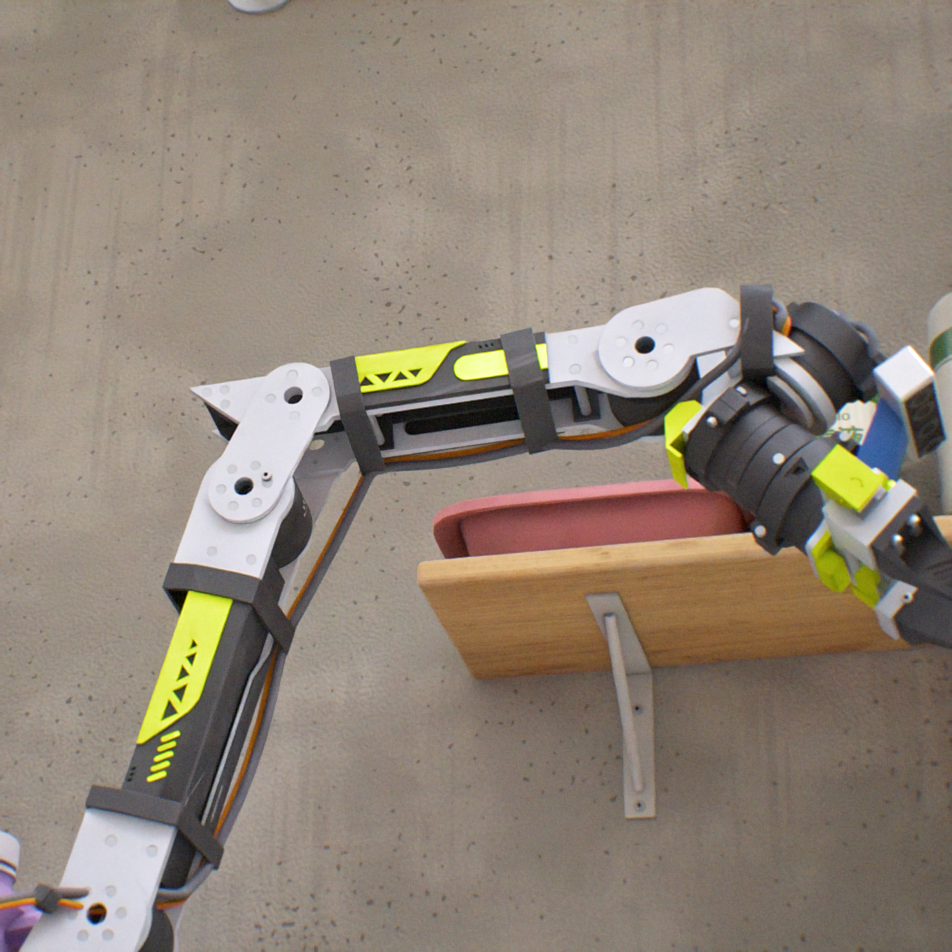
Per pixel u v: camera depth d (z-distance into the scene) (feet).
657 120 6.868
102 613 6.637
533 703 6.193
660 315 5.048
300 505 5.119
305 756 6.294
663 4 7.037
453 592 5.815
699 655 6.065
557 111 6.970
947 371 5.881
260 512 5.036
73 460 6.879
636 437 5.077
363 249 6.936
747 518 5.887
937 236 6.477
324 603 6.473
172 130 7.303
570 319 6.658
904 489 4.614
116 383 6.955
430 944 5.986
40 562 6.760
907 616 4.907
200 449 6.785
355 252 6.939
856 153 6.653
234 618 4.946
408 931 6.015
